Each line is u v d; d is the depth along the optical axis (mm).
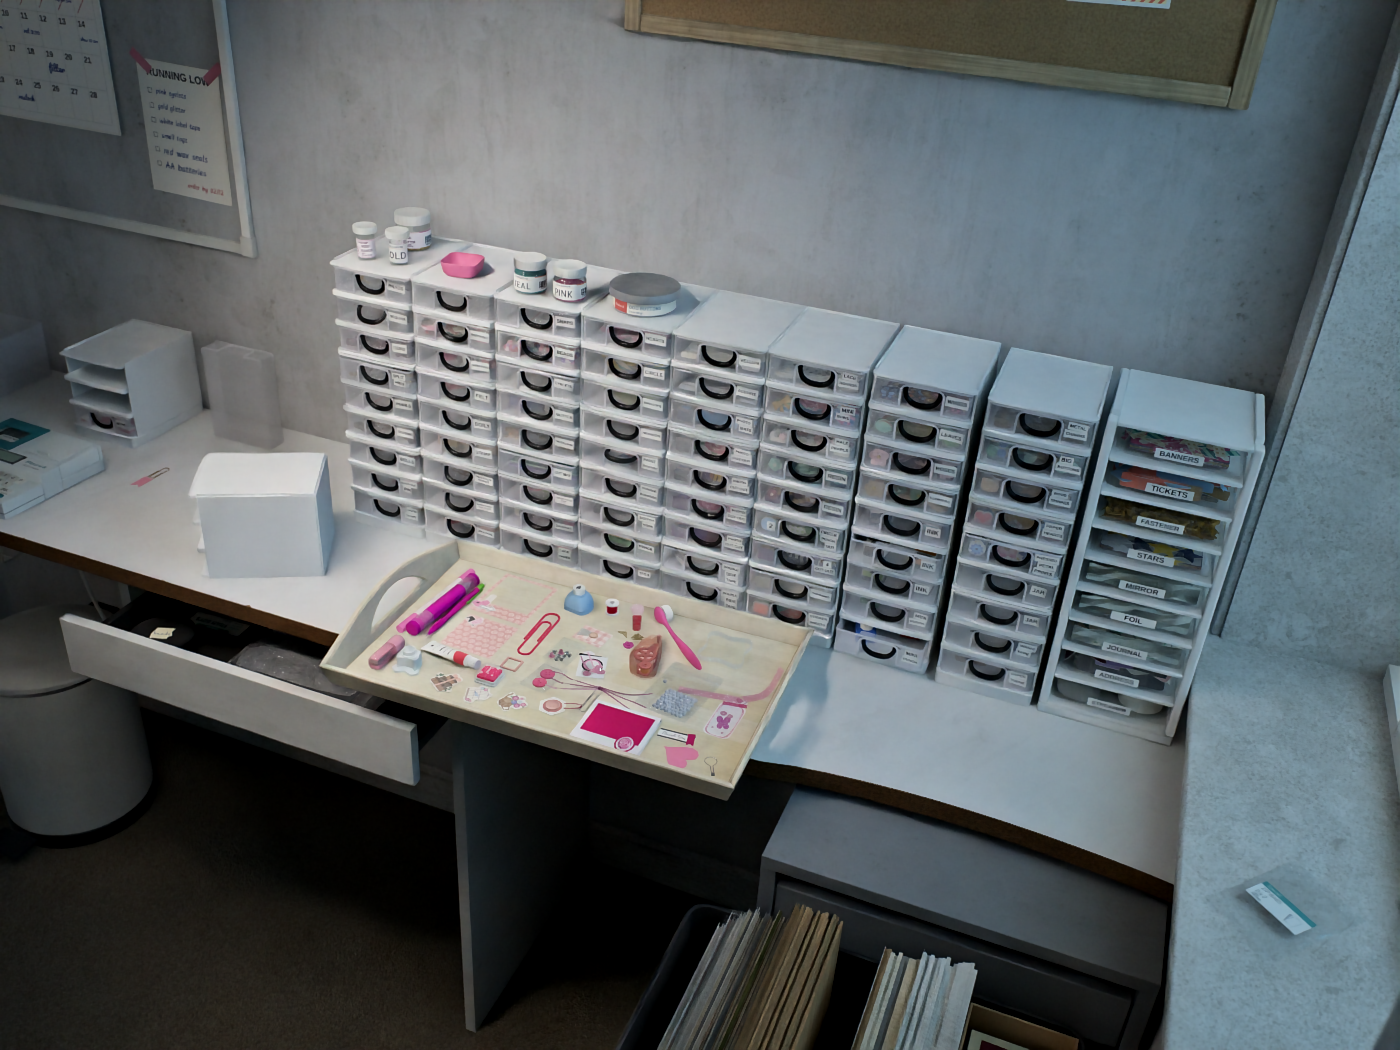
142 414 2013
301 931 2126
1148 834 1387
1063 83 1414
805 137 1565
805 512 1580
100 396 2035
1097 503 1468
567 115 1669
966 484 1547
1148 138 1422
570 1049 1959
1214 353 1503
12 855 2186
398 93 1747
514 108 1693
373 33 1719
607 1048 1964
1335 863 1249
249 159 1890
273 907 2167
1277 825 1292
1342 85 1330
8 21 1929
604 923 2179
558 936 2149
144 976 2030
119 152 1976
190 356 2085
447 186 1786
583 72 1634
